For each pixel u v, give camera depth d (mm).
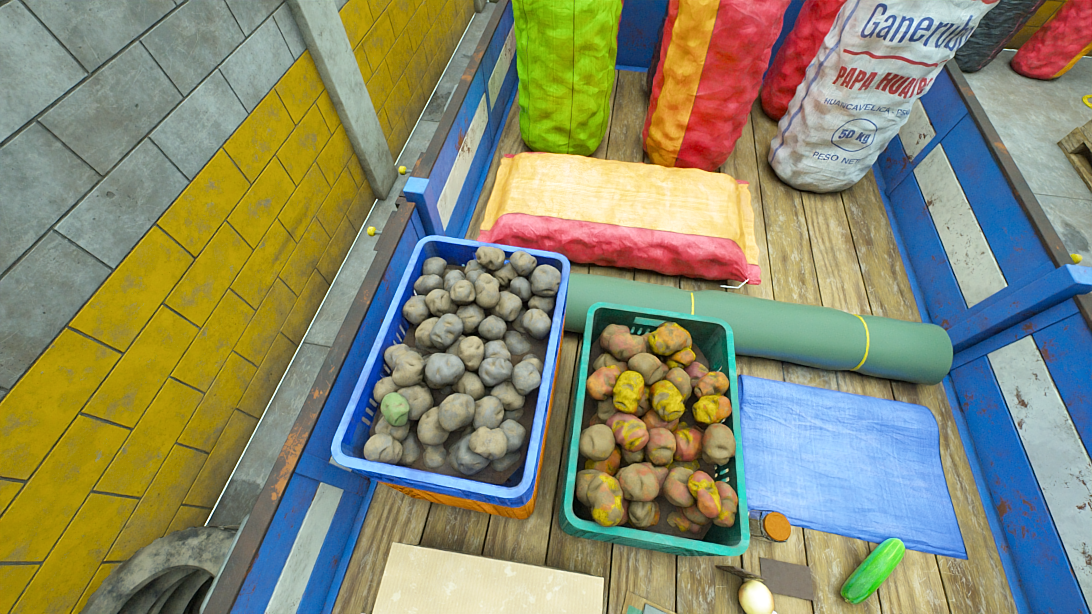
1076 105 3447
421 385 822
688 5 1270
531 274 951
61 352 1228
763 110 1987
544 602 831
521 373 785
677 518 909
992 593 1022
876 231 1617
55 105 1131
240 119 1704
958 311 1307
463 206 1582
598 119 1647
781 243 1585
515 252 935
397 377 786
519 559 1055
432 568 860
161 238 1463
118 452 1433
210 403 1772
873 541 1077
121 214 1328
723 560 1056
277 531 779
